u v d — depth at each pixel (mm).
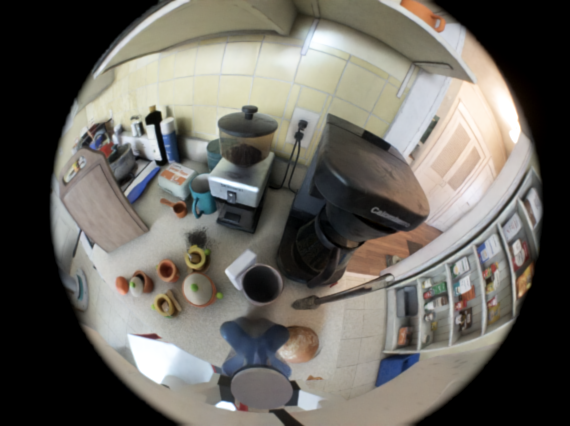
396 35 93
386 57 189
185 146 465
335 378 659
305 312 314
